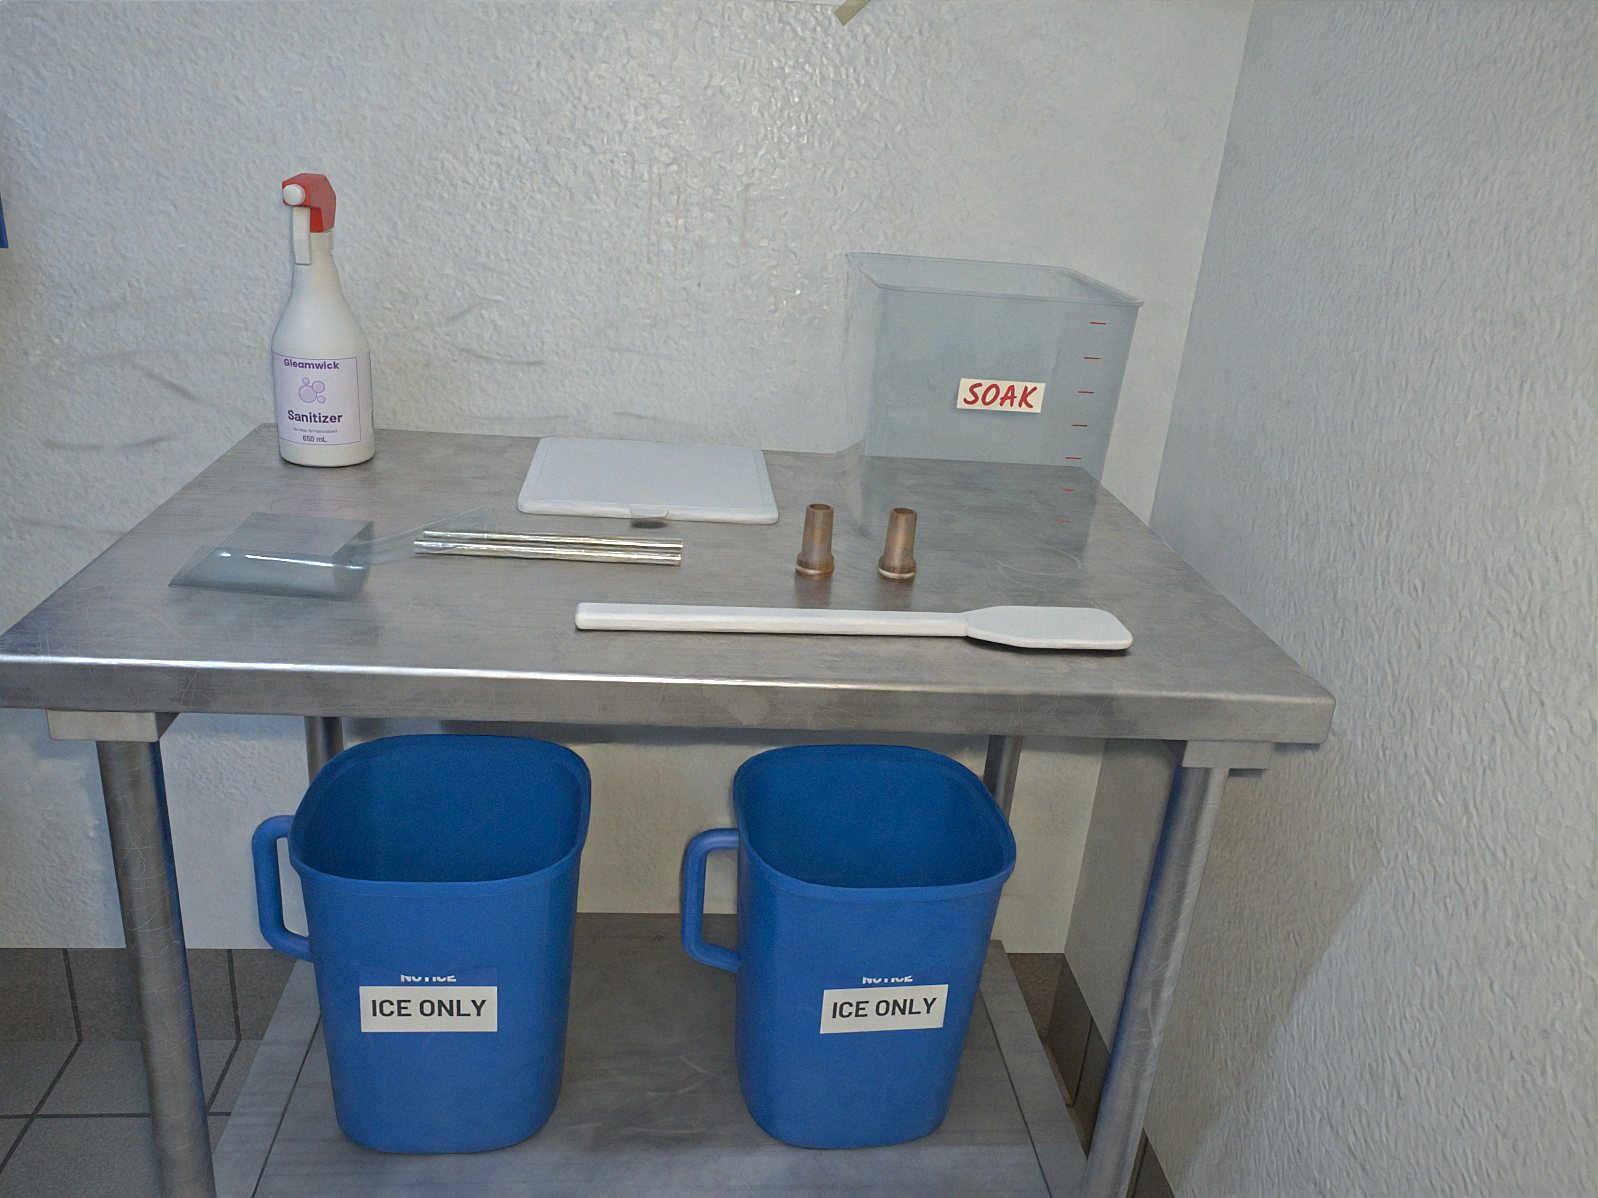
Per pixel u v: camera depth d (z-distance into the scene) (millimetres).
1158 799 1441
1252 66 1281
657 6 1235
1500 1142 857
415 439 1317
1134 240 1367
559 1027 1220
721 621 904
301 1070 1295
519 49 1238
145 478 1367
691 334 1362
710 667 853
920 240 1346
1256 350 1247
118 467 1360
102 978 1609
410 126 1256
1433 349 964
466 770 1311
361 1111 1184
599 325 1349
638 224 1312
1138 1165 1459
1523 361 863
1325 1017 1077
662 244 1322
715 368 1378
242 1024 1657
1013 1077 1367
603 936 1535
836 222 1330
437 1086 1167
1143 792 1485
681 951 1521
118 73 1214
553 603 935
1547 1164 813
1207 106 1320
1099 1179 1118
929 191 1327
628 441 1343
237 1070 1617
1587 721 792
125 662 797
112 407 1335
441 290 1319
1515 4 887
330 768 1233
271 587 920
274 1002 1649
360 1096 1175
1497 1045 863
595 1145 1233
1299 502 1153
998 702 866
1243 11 1287
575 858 1131
